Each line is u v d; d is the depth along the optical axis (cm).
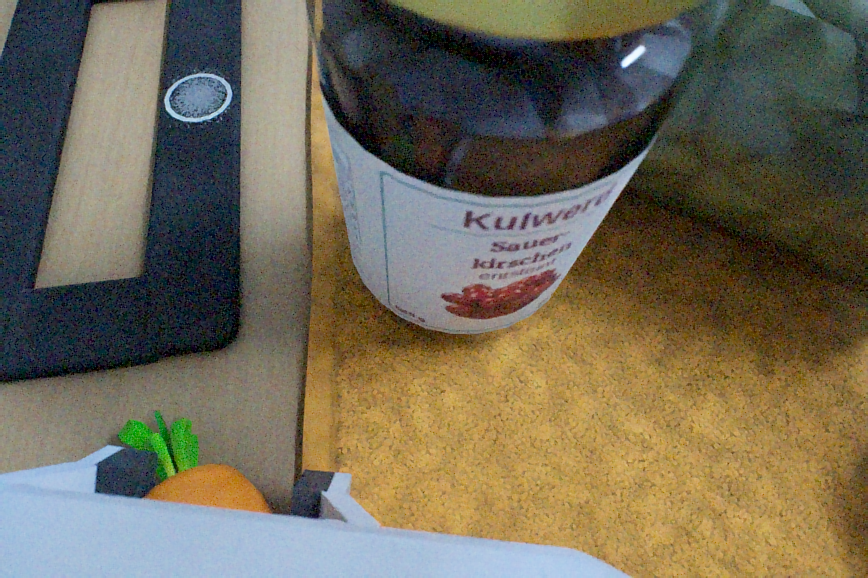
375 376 18.2
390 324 19.0
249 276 20.3
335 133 11.4
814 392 18.1
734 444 17.3
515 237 11.3
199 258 19.9
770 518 16.3
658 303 19.6
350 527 10.1
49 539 8.5
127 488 13.7
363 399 17.8
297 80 25.2
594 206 11.2
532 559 9.6
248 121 23.9
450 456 17.0
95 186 22.1
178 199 21.1
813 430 17.5
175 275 19.5
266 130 23.7
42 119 22.9
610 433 17.4
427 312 15.8
